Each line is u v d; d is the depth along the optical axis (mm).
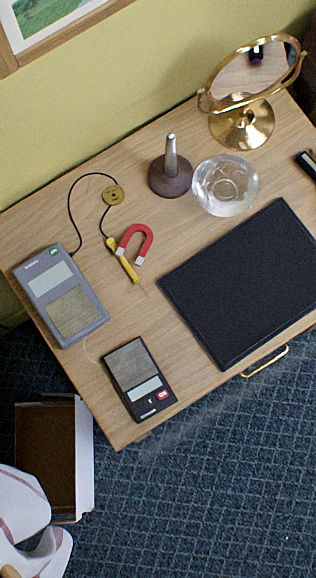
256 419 2059
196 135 1374
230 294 1299
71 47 1024
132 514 2016
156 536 2004
